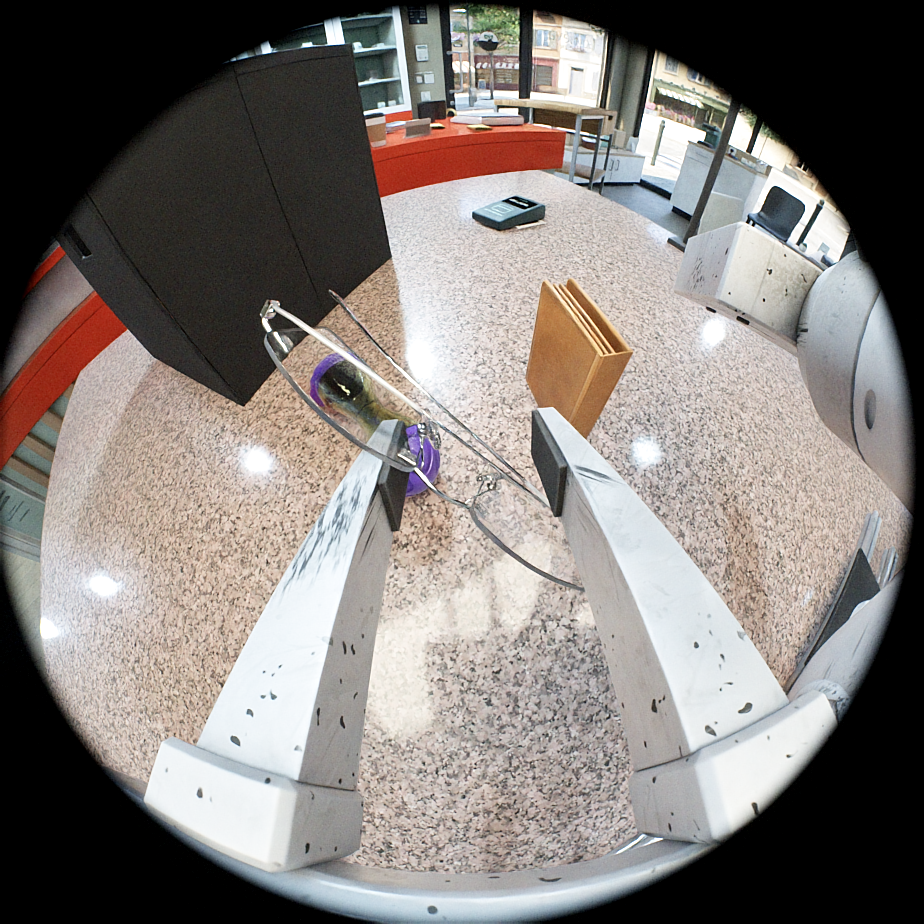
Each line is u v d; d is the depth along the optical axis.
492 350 0.339
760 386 0.308
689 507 0.249
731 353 0.334
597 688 0.193
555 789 0.159
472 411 0.305
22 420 0.464
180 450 0.310
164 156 0.115
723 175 1.628
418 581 0.239
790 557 0.214
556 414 0.094
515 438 0.289
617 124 2.376
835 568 0.197
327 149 0.241
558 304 0.204
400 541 0.254
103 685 0.181
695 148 1.654
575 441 0.080
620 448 0.279
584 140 2.213
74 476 0.310
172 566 0.247
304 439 0.302
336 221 0.318
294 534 0.260
